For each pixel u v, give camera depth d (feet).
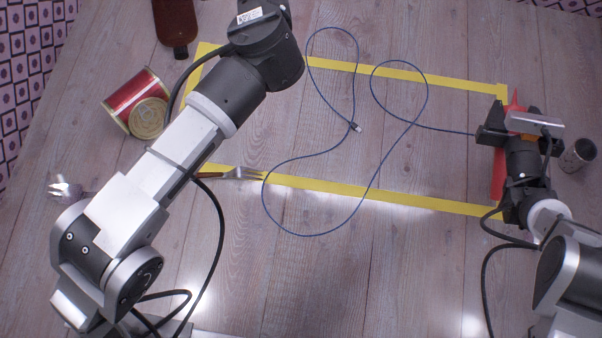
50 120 3.141
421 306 2.694
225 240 2.837
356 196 2.946
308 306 2.693
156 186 1.333
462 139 3.101
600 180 2.995
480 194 2.955
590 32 3.469
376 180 2.988
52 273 2.745
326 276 2.759
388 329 2.645
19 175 2.985
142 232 1.317
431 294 2.720
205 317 2.665
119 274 1.272
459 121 3.152
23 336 2.598
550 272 1.417
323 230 2.864
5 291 2.696
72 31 3.431
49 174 2.990
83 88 3.238
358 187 2.969
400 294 2.720
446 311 2.683
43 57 3.161
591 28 3.485
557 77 3.300
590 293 1.358
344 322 2.660
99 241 1.284
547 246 1.523
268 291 2.724
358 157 3.047
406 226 2.876
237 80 1.397
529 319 2.660
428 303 2.700
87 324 1.372
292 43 1.482
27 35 2.936
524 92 3.246
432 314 2.676
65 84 3.251
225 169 3.009
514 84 3.270
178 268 2.770
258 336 2.628
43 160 3.027
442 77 3.282
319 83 3.255
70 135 3.098
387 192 2.957
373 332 2.639
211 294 2.715
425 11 3.508
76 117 3.150
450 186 2.975
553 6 3.523
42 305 2.671
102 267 1.289
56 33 3.267
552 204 1.905
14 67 2.860
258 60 1.426
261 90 1.449
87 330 1.384
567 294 1.392
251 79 1.414
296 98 3.209
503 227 2.874
